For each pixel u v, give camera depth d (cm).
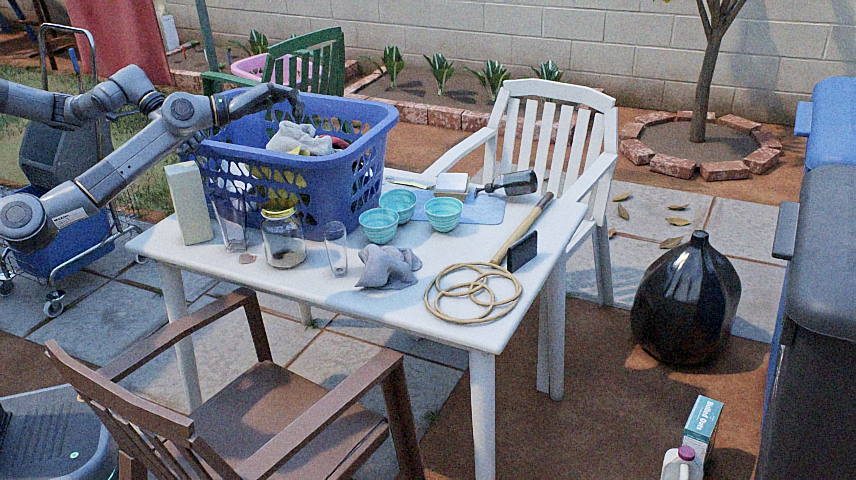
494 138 268.2
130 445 143.8
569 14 448.5
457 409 237.2
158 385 253.3
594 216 254.3
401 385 169.6
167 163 414.7
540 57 470.5
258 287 178.3
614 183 370.3
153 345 166.3
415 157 409.3
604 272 272.4
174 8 592.1
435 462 218.6
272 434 172.9
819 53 398.3
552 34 459.5
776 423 136.7
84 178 136.4
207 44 359.3
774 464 140.2
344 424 174.1
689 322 236.3
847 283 118.4
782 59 407.9
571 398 239.4
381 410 237.8
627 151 394.6
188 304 294.6
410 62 516.2
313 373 254.9
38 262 288.1
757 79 418.5
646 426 227.6
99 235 302.1
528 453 220.1
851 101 184.0
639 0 426.3
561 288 212.9
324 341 270.0
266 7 550.0
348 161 175.5
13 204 131.2
